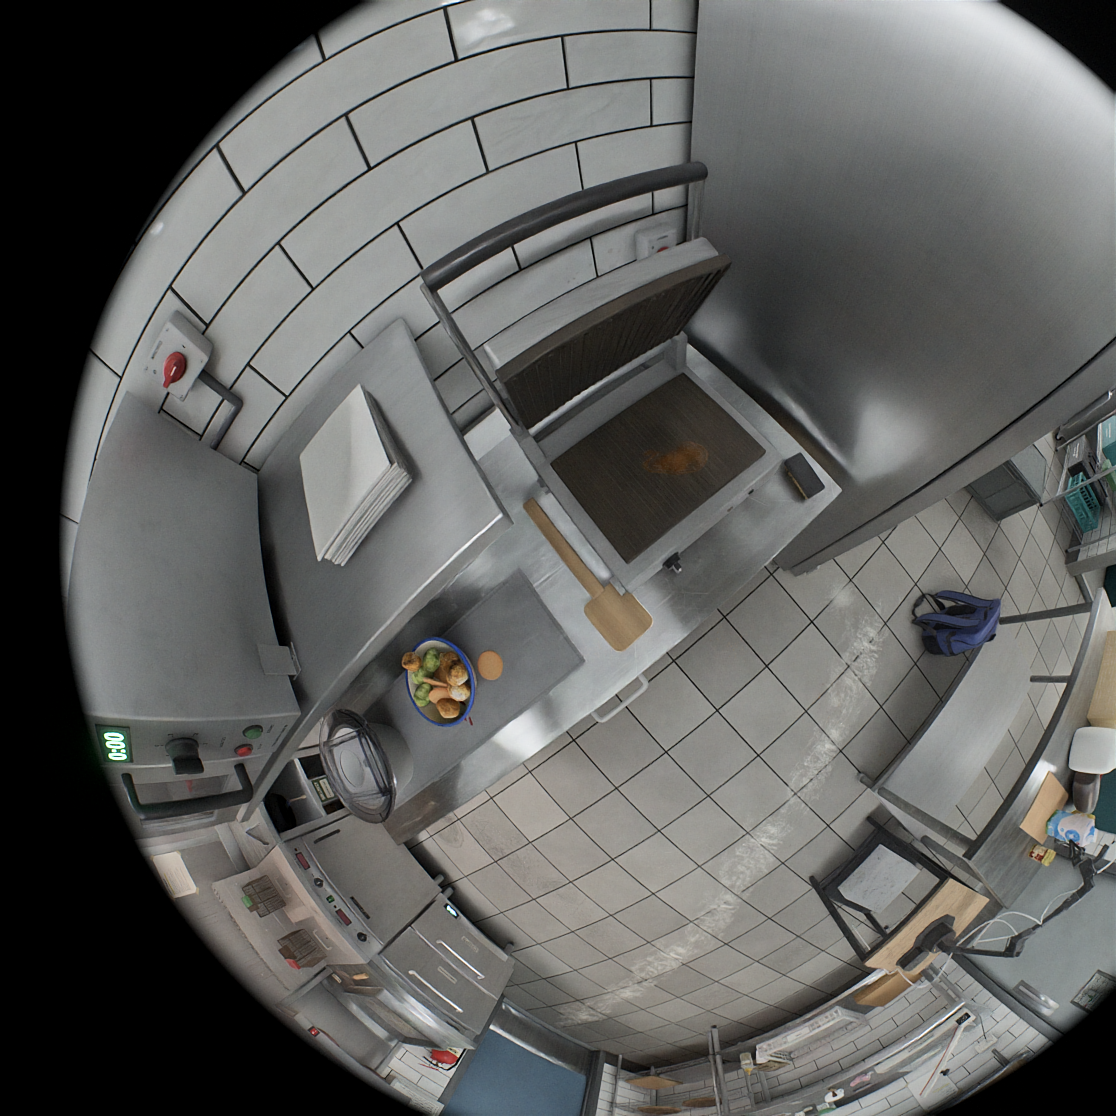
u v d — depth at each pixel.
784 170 0.328
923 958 0.469
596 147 0.330
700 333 0.835
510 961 0.838
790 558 1.334
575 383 0.501
